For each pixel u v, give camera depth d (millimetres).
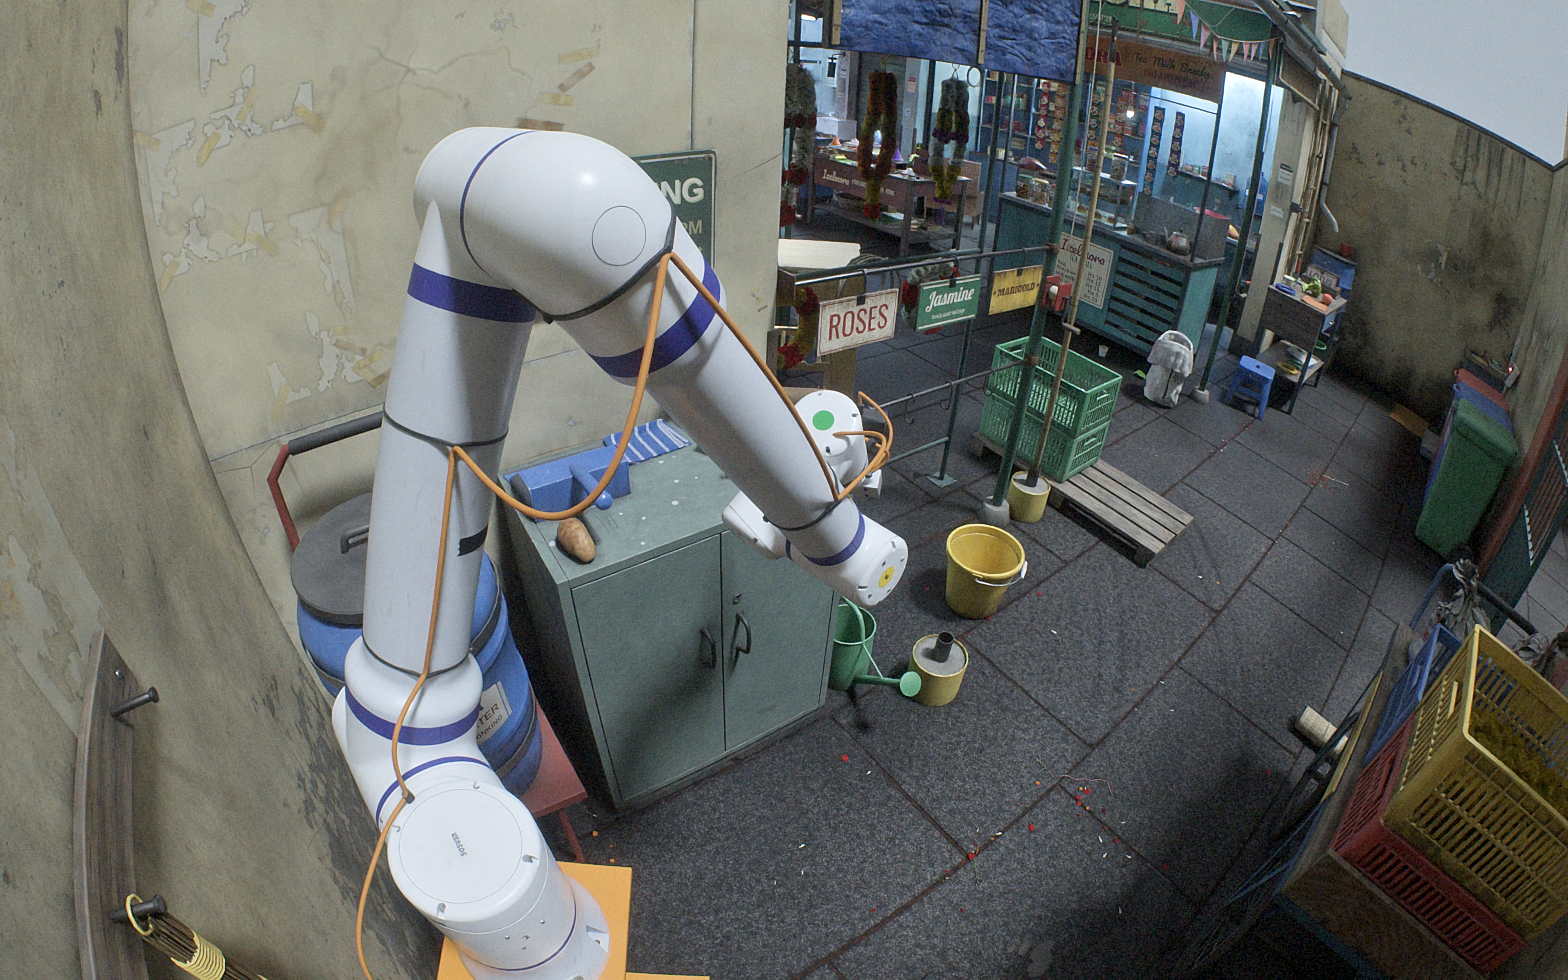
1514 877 407
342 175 999
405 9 906
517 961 536
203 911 402
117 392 622
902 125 7173
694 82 1321
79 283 506
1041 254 4785
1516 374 2737
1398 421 4089
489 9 999
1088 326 4629
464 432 526
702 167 1423
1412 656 1185
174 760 511
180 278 872
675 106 1324
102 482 533
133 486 633
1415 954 536
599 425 1610
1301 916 776
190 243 858
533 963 553
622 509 1405
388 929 1001
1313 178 4184
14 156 297
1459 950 468
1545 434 1812
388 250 1125
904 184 5745
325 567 978
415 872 484
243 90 794
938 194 2356
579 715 1563
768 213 1595
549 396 1494
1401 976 550
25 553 321
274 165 904
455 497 544
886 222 6354
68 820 253
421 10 925
